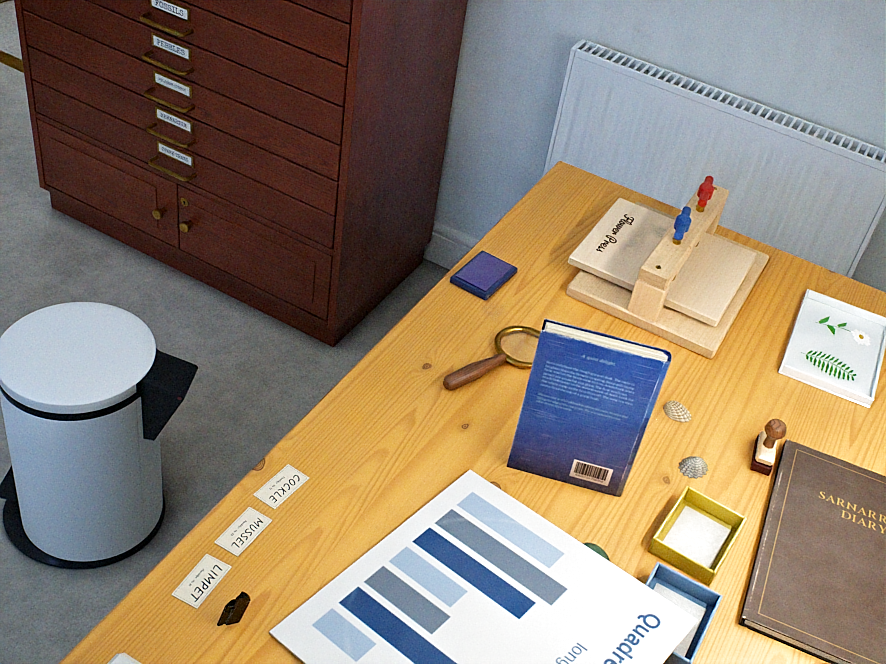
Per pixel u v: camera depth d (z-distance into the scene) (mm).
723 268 1601
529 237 1659
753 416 1420
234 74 2183
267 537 1163
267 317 2567
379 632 1079
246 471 2200
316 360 2478
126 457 1843
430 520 1201
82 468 1804
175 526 2072
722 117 2131
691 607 1166
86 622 1890
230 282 2577
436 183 2640
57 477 1814
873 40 1999
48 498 1854
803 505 1290
